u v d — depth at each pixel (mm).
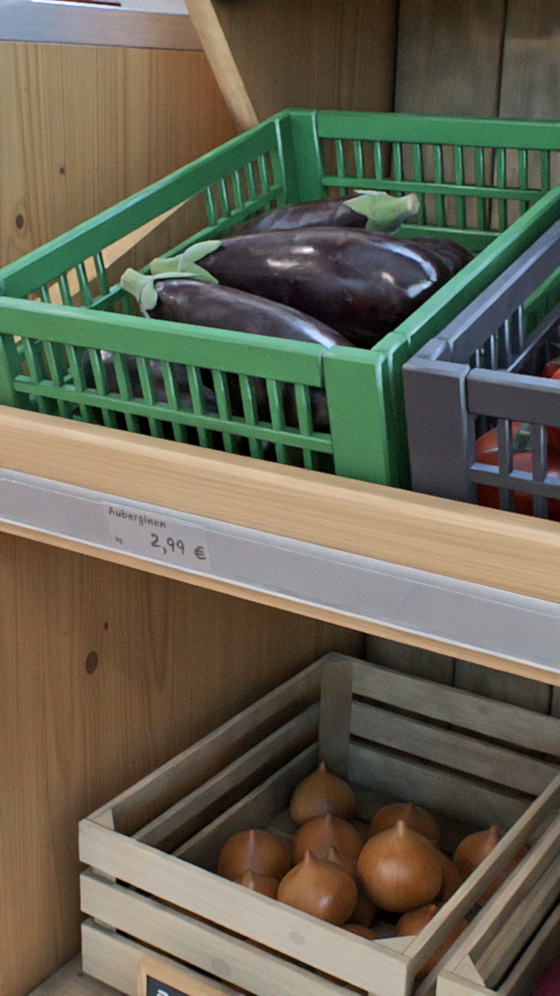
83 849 1023
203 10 1006
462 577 643
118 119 1059
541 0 1171
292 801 1252
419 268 757
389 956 873
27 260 813
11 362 784
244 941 1022
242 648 1234
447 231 1016
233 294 725
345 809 1239
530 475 619
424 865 1056
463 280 699
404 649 1440
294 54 1112
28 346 766
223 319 712
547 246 728
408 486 684
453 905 928
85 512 782
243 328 704
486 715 1242
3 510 828
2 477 809
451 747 1275
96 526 783
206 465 704
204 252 809
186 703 1167
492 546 622
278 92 1102
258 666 1268
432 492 650
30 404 839
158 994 958
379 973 881
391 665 1455
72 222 1035
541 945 1041
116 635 1053
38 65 969
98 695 1048
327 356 641
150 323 701
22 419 775
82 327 727
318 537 684
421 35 1243
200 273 809
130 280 778
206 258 809
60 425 762
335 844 1163
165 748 1151
